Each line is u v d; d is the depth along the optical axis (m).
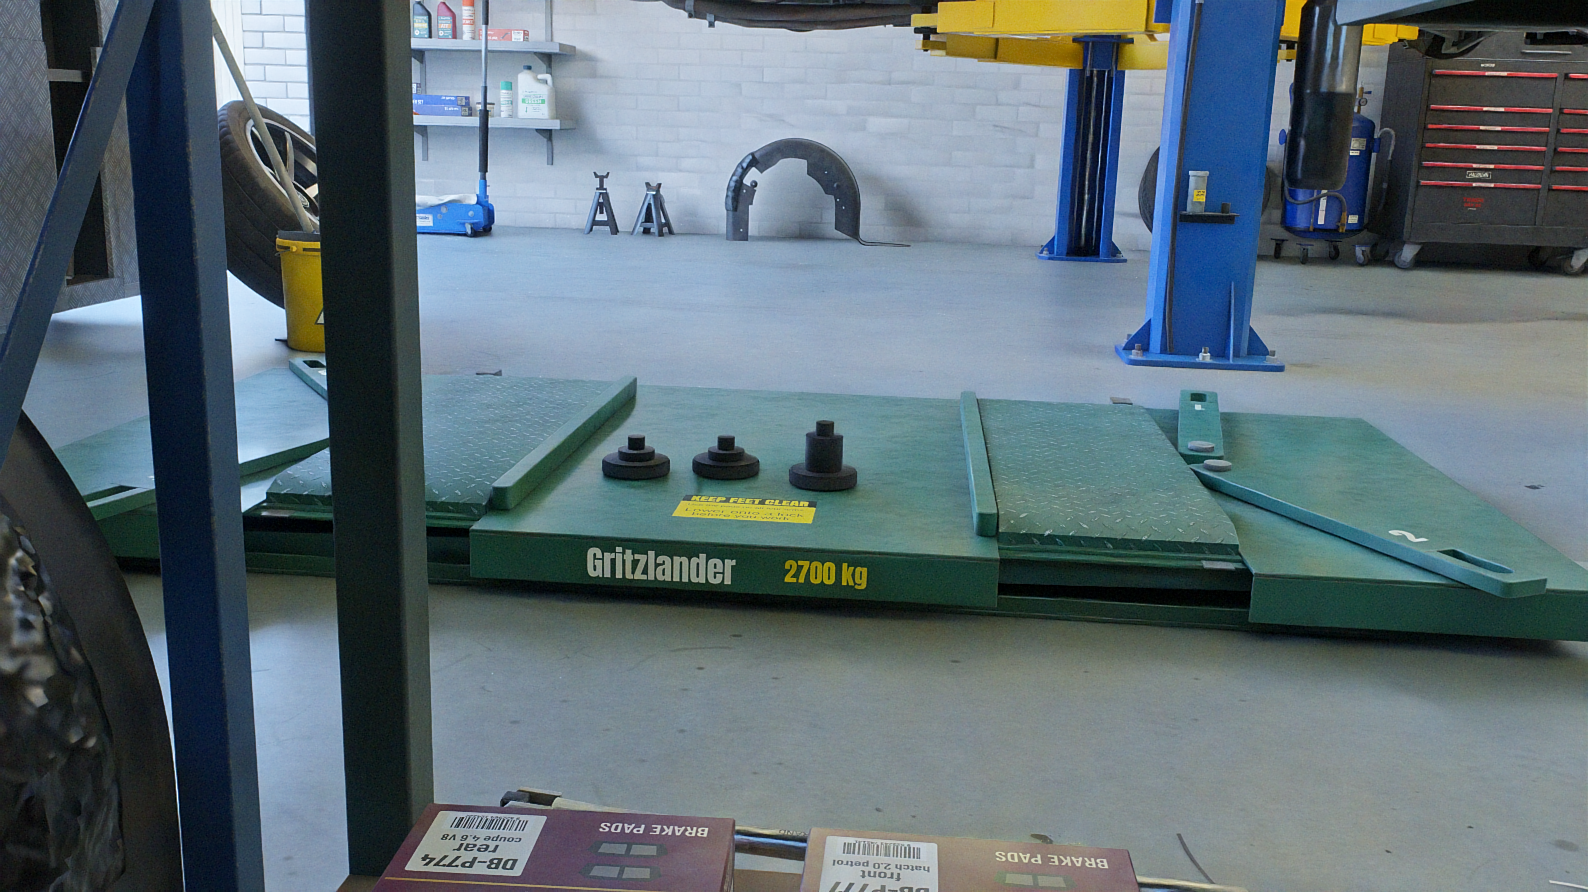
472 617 1.881
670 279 5.859
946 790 1.434
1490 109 7.060
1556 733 1.619
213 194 0.791
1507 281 6.884
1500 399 3.714
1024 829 1.359
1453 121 7.118
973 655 1.802
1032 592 2.028
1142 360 4.057
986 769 1.483
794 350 4.149
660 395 2.896
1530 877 1.300
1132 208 7.983
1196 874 1.287
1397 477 2.391
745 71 8.003
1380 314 5.433
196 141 0.769
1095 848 0.750
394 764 0.807
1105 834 1.354
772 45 7.958
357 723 0.803
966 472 2.333
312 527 2.260
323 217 0.739
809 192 8.124
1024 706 1.648
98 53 3.907
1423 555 1.880
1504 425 3.374
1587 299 6.191
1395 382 3.924
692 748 1.511
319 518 2.003
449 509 2.020
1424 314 5.476
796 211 8.154
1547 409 3.595
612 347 4.100
